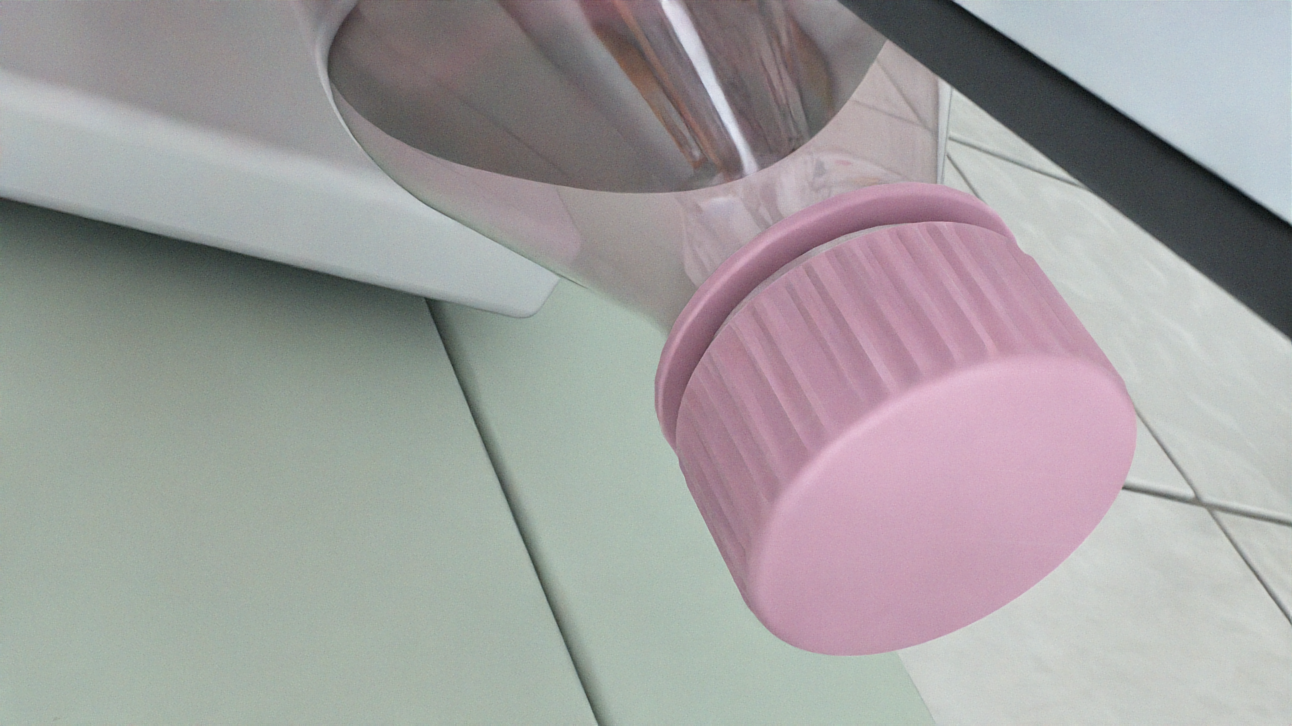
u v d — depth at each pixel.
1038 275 0.154
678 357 0.158
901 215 0.156
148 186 0.263
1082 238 0.558
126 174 0.261
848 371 0.143
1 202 0.273
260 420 0.269
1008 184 0.558
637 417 0.328
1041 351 0.143
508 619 0.266
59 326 0.260
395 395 0.292
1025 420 0.147
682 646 0.285
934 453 0.145
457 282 0.298
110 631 0.223
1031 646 0.353
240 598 0.239
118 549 0.234
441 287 0.298
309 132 0.279
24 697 0.209
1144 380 0.497
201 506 0.248
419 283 0.295
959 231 0.153
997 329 0.144
